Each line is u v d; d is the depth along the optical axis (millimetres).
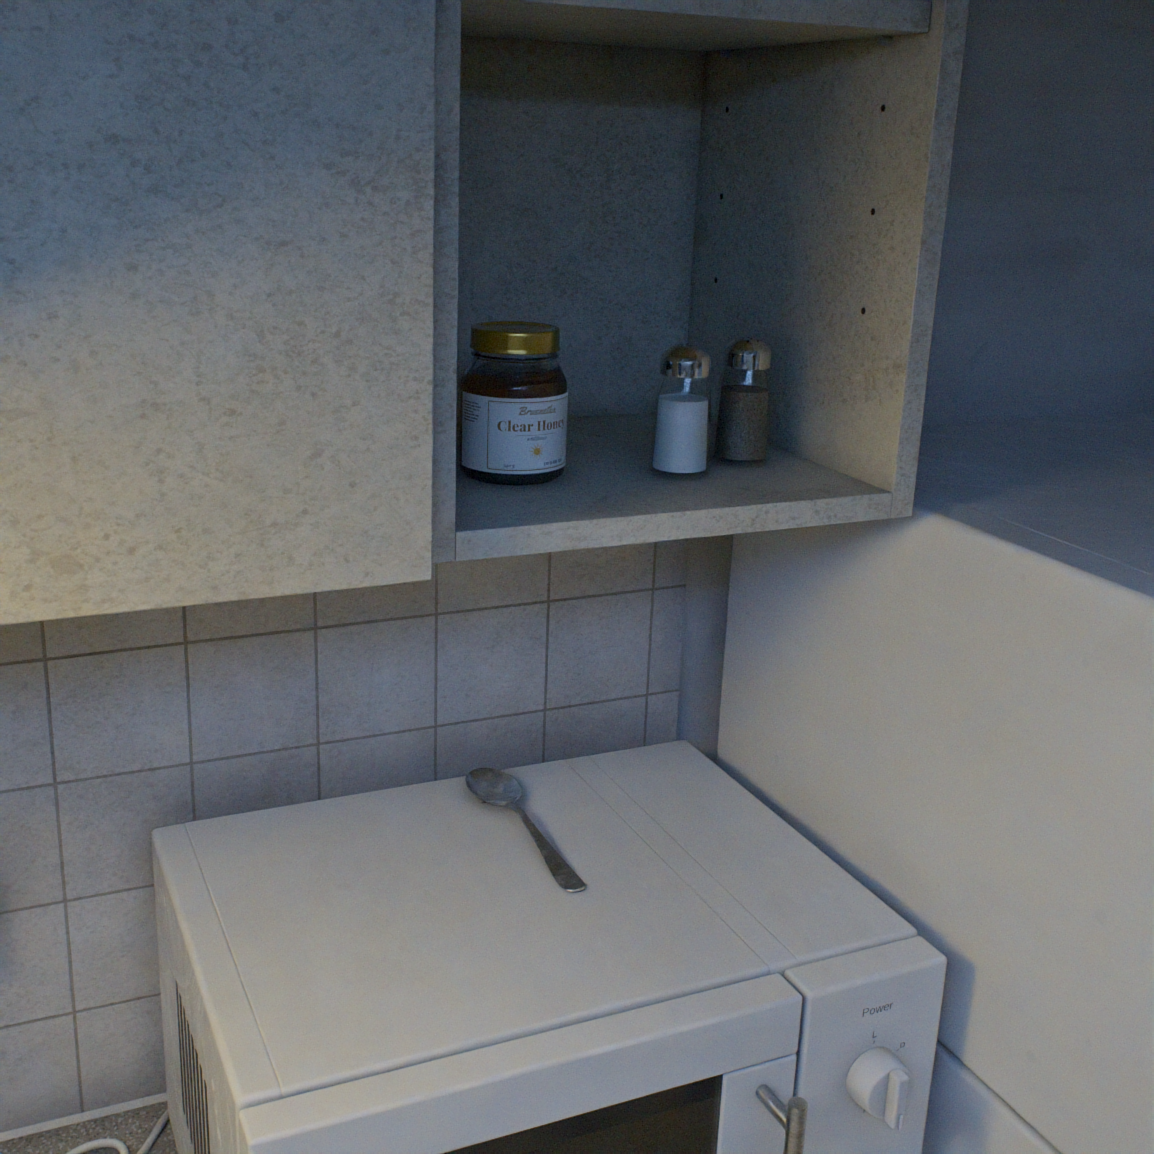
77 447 636
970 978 911
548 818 1043
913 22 805
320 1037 782
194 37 607
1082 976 815
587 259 1055
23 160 593
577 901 930
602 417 1090
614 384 1095
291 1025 791
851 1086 869
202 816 1065
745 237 1017
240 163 630
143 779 1036
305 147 640
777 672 1098
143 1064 1104
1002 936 878
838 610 1012
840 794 1031
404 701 1110
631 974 851
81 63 591
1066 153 1243
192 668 1027
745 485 888
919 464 1045
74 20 586
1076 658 797
